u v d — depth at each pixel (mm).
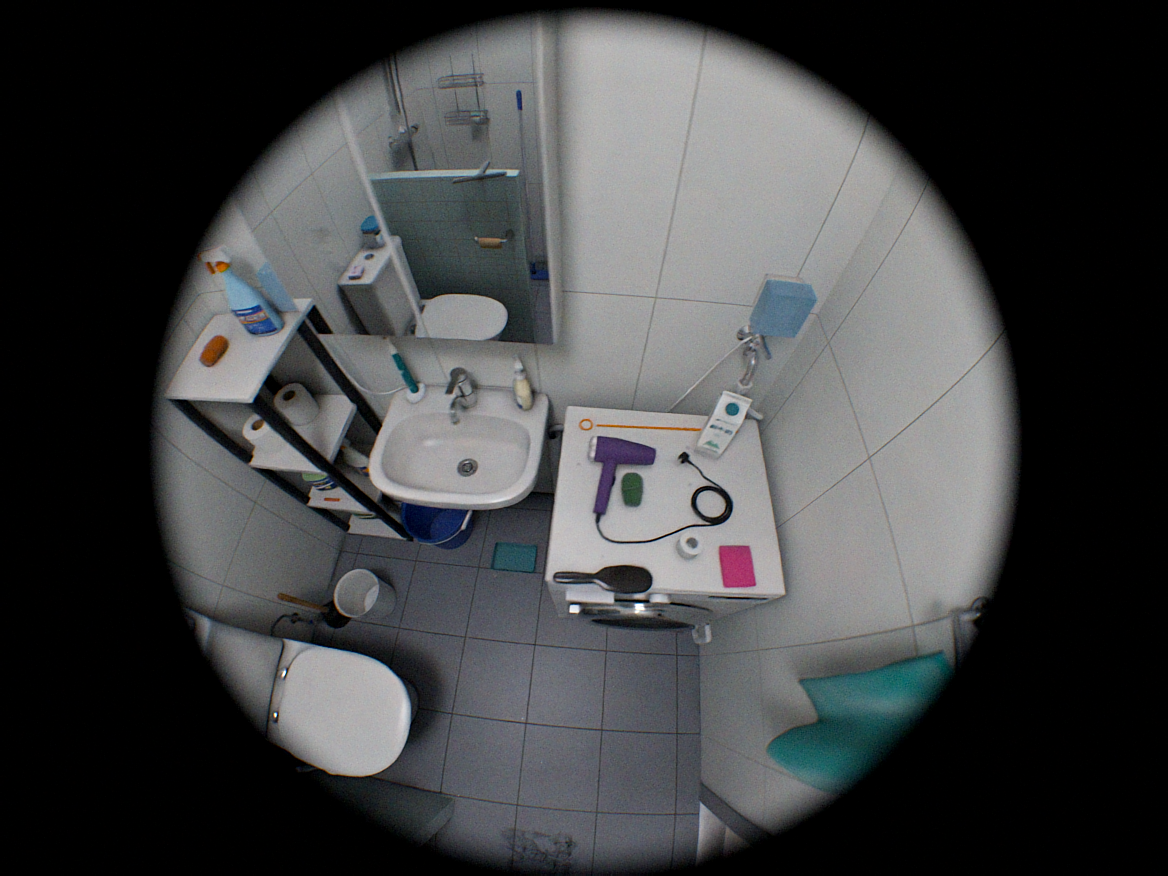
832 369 799
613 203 695
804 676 784
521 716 1413
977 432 433
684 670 1512
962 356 461
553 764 1328
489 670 1497
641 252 780
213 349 840
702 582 885
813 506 840
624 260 799
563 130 589
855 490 697
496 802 1249
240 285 783
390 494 1022
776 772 810
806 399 904
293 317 945
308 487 1493
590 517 962
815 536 819
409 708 1051
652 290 859
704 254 770
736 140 577
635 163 628
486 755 1335
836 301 788
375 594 1630
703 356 1024
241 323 866
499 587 1671
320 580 1584
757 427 1118
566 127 585
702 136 578
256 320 856
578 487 1004
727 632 1270
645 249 773
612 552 918
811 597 806
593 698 1455
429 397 1184
